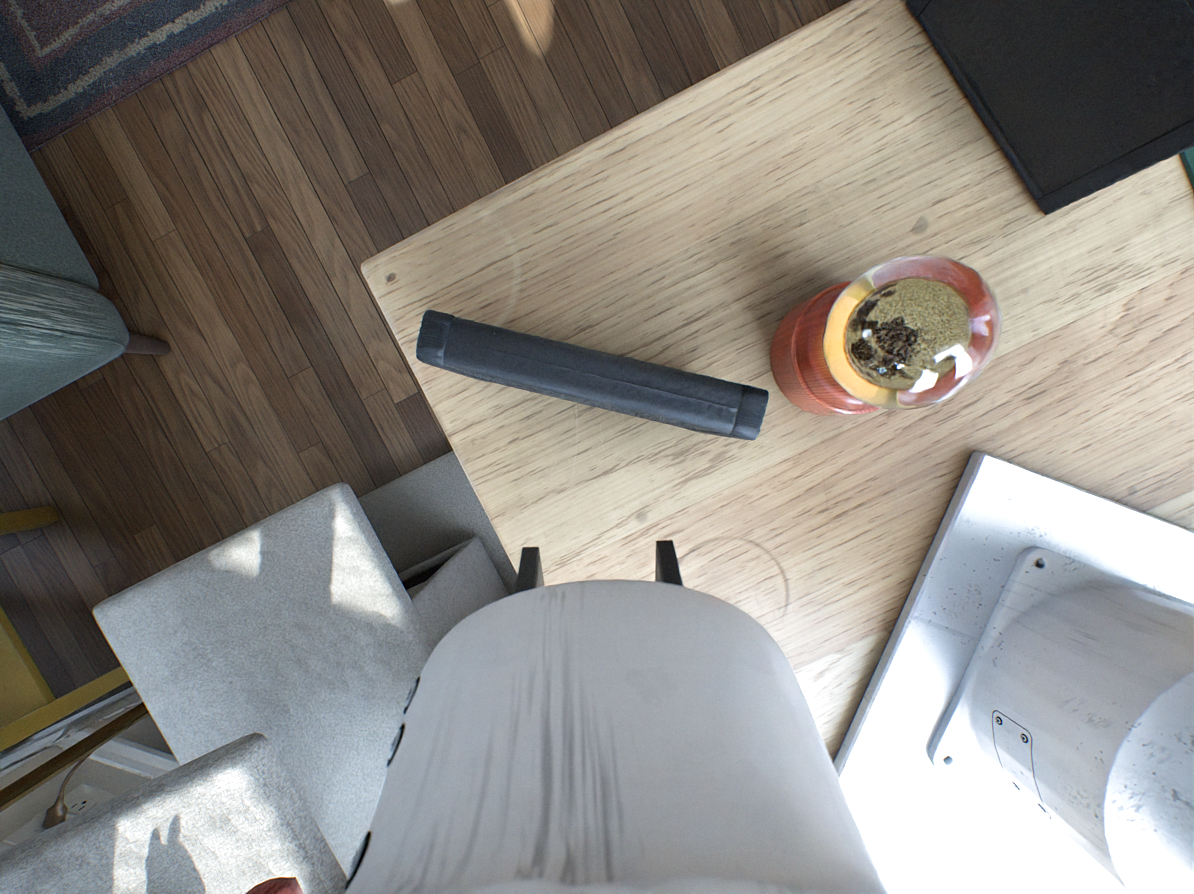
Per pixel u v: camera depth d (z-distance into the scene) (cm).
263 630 60.6
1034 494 25.6
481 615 9.3
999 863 28.3
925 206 25.5
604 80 95.2
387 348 100.4
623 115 95.7
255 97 97.1
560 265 26.2
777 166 25.5
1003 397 26.2
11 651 89.0
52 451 103.9
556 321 26.4
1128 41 18.5
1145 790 19.0
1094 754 19.7
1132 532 25.7
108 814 34.3
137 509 104.5
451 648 9.0
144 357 101.8
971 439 26.4
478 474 27.2
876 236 25.7
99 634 107.0
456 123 96.5
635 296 26.2
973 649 26.4
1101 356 25.9
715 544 27.2
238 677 61.2
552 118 96.0
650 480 27.0
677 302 26.2
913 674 26.6
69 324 75.6
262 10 95.2
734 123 25.4
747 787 6.2
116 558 105.5
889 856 28.4
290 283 99.8
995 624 25.8
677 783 6.1
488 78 95.7
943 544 26.0
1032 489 25.6
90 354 80.7
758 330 26.2
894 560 27.0
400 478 99.1
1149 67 18.5
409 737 7.9
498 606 9.3
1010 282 25.7
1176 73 18.0
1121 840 19.2
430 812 6.4
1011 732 23.4
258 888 22.1
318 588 60.1
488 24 94.9
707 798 6.0
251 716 61.6
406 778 7.2
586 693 7.2
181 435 103.0
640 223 25.9
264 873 34.0
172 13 95.6
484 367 17.9
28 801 78.4
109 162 98.8
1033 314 25.8
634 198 25.8
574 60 95.1
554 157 96.6
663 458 26.9
